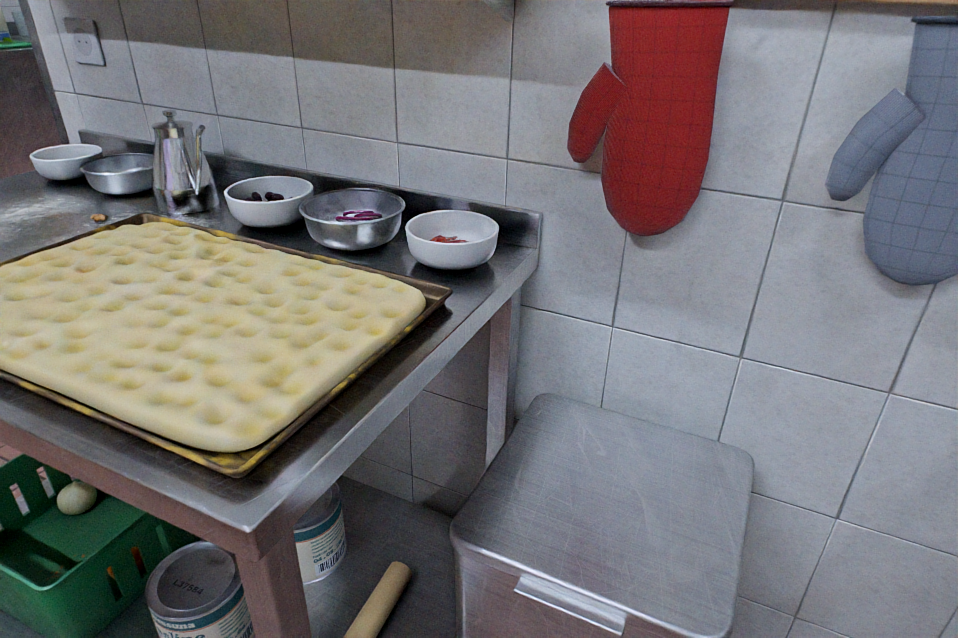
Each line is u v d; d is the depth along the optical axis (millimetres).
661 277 968
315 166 1161
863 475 970
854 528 1017
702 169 820
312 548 1205
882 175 736
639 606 751
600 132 854
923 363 861
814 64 765
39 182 1242
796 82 781
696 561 810
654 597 763
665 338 1011
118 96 1301
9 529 1307
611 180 873
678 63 770
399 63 998
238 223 1080
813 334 908
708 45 751
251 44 1103
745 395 996
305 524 1185
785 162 825
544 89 918
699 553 822
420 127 1033
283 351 692
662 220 866
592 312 1048
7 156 2951
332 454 590
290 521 552
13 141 2960
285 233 1046
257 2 1061
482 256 912
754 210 868
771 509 1068
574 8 853
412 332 779
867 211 762
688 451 994
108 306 777
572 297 1051
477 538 834
